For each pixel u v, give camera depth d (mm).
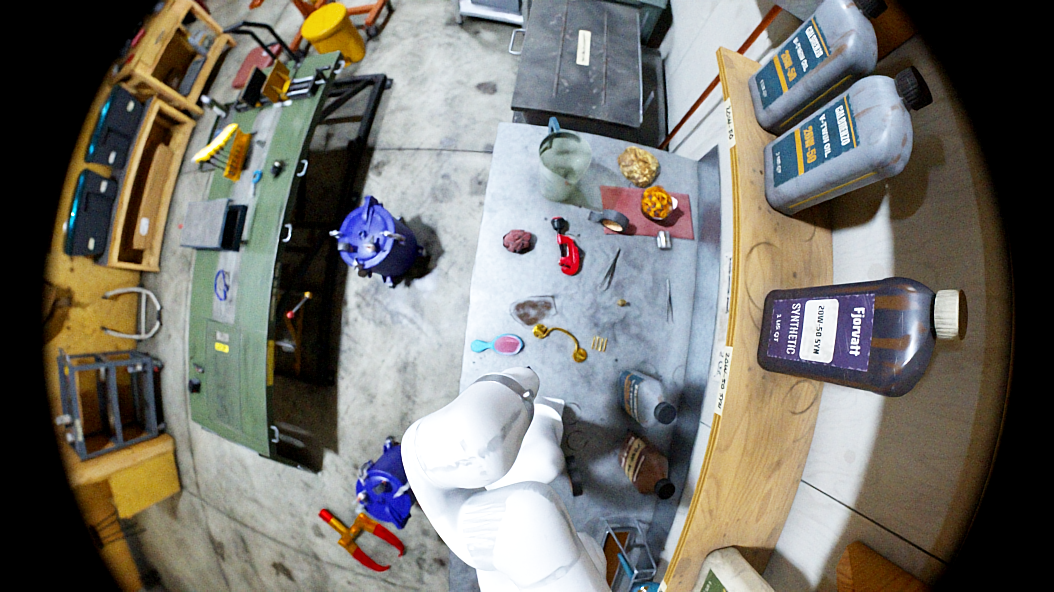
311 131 1100
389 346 1634
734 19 482
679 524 628
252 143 1060
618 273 754
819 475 297
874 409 234
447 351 1642
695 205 758
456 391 1645
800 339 251
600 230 752
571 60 740
